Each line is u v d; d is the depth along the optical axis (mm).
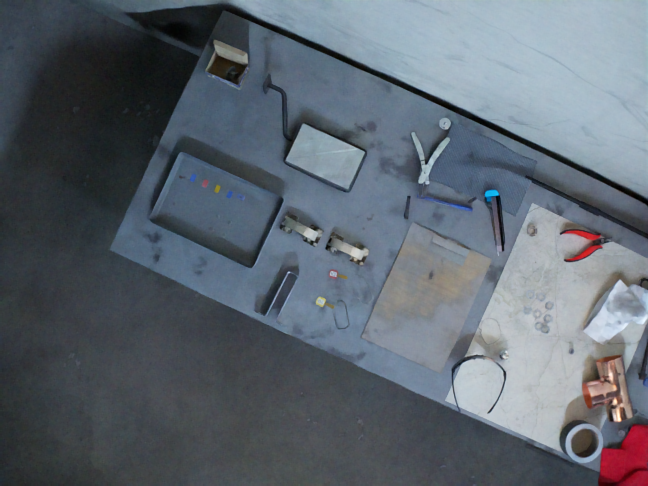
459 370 2026
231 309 2887
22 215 2909
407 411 2864
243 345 2879
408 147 2059
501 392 1993
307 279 2042
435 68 1853
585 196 2050
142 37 2943
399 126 2062
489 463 2852
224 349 2879
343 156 2025
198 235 2045
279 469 2854
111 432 2864
